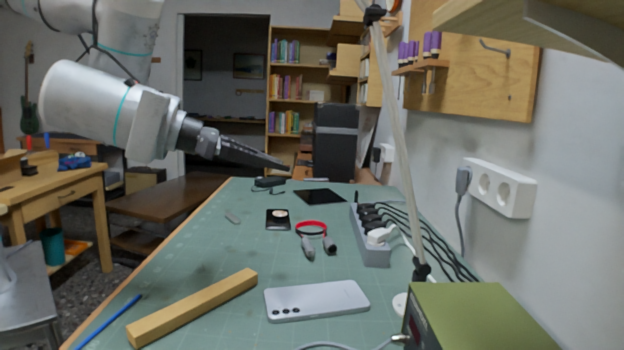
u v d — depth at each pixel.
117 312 0.408
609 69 0.315
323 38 3.210
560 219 0.403
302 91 3.324
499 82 0.530
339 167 1.388
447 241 0.777
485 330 0.294
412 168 1.088
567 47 0.269
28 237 2.313
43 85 0.356
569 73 0.391
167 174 3.538
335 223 0.818
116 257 2.222
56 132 3.346
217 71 5.239
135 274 0.518
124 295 0.457
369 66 1.570
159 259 0.576
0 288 0.606
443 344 0.276
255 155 0.461
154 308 0.437
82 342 0.341
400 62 1.058
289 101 3.346
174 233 0.694
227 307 0.458
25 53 3.133
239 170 5.279
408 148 1.144
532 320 0.305
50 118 0.376
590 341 0.312
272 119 3.144
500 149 0.568
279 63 2.970
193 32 5.101
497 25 0.242
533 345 0.267
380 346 0.373
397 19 1.236
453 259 0.633
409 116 1.147
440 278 0.570
